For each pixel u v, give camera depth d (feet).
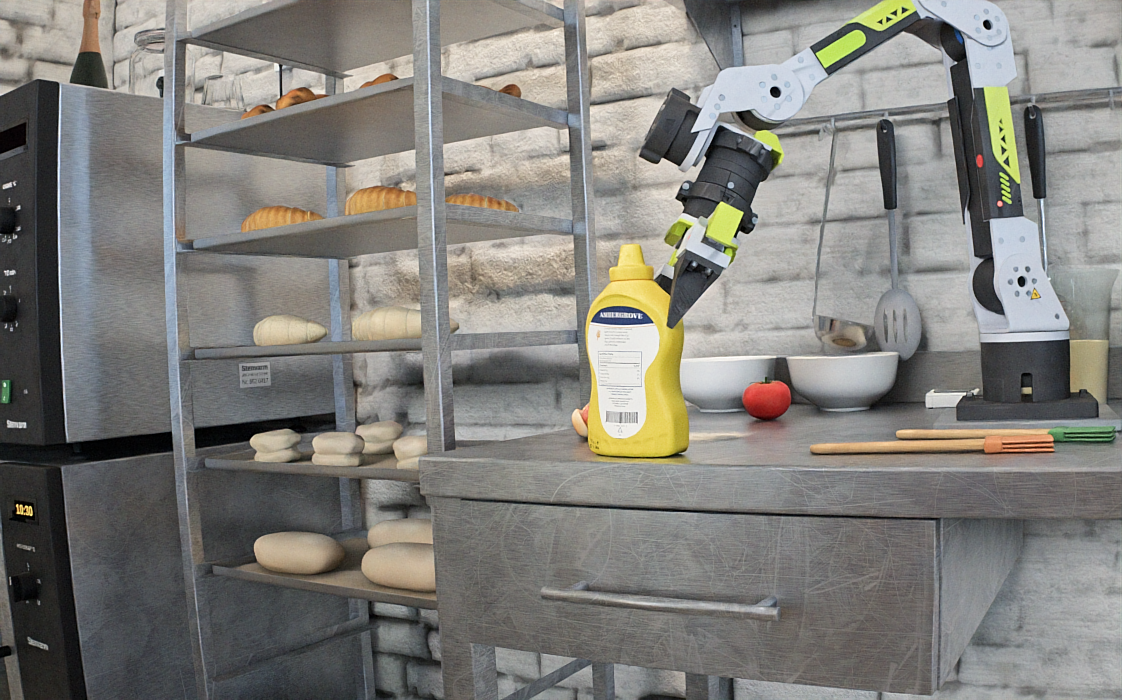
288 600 5.732
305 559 4.580
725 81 3.081
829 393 4.226
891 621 2.599
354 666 5.687
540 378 5.722
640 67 5.293
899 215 4.663
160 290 5.056
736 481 2.777
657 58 5.238
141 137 4.944
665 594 2.936
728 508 2.793
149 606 4.891
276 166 5.770
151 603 4.903
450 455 3.317
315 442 4.492
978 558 3.110
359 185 6.338
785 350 4.981
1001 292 3.194
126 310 4.869
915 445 2.780
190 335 5.223
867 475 2.591
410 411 6.173
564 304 5.611
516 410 5.786
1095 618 4.250
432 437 3.865
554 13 4.750
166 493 5.031
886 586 2.605
